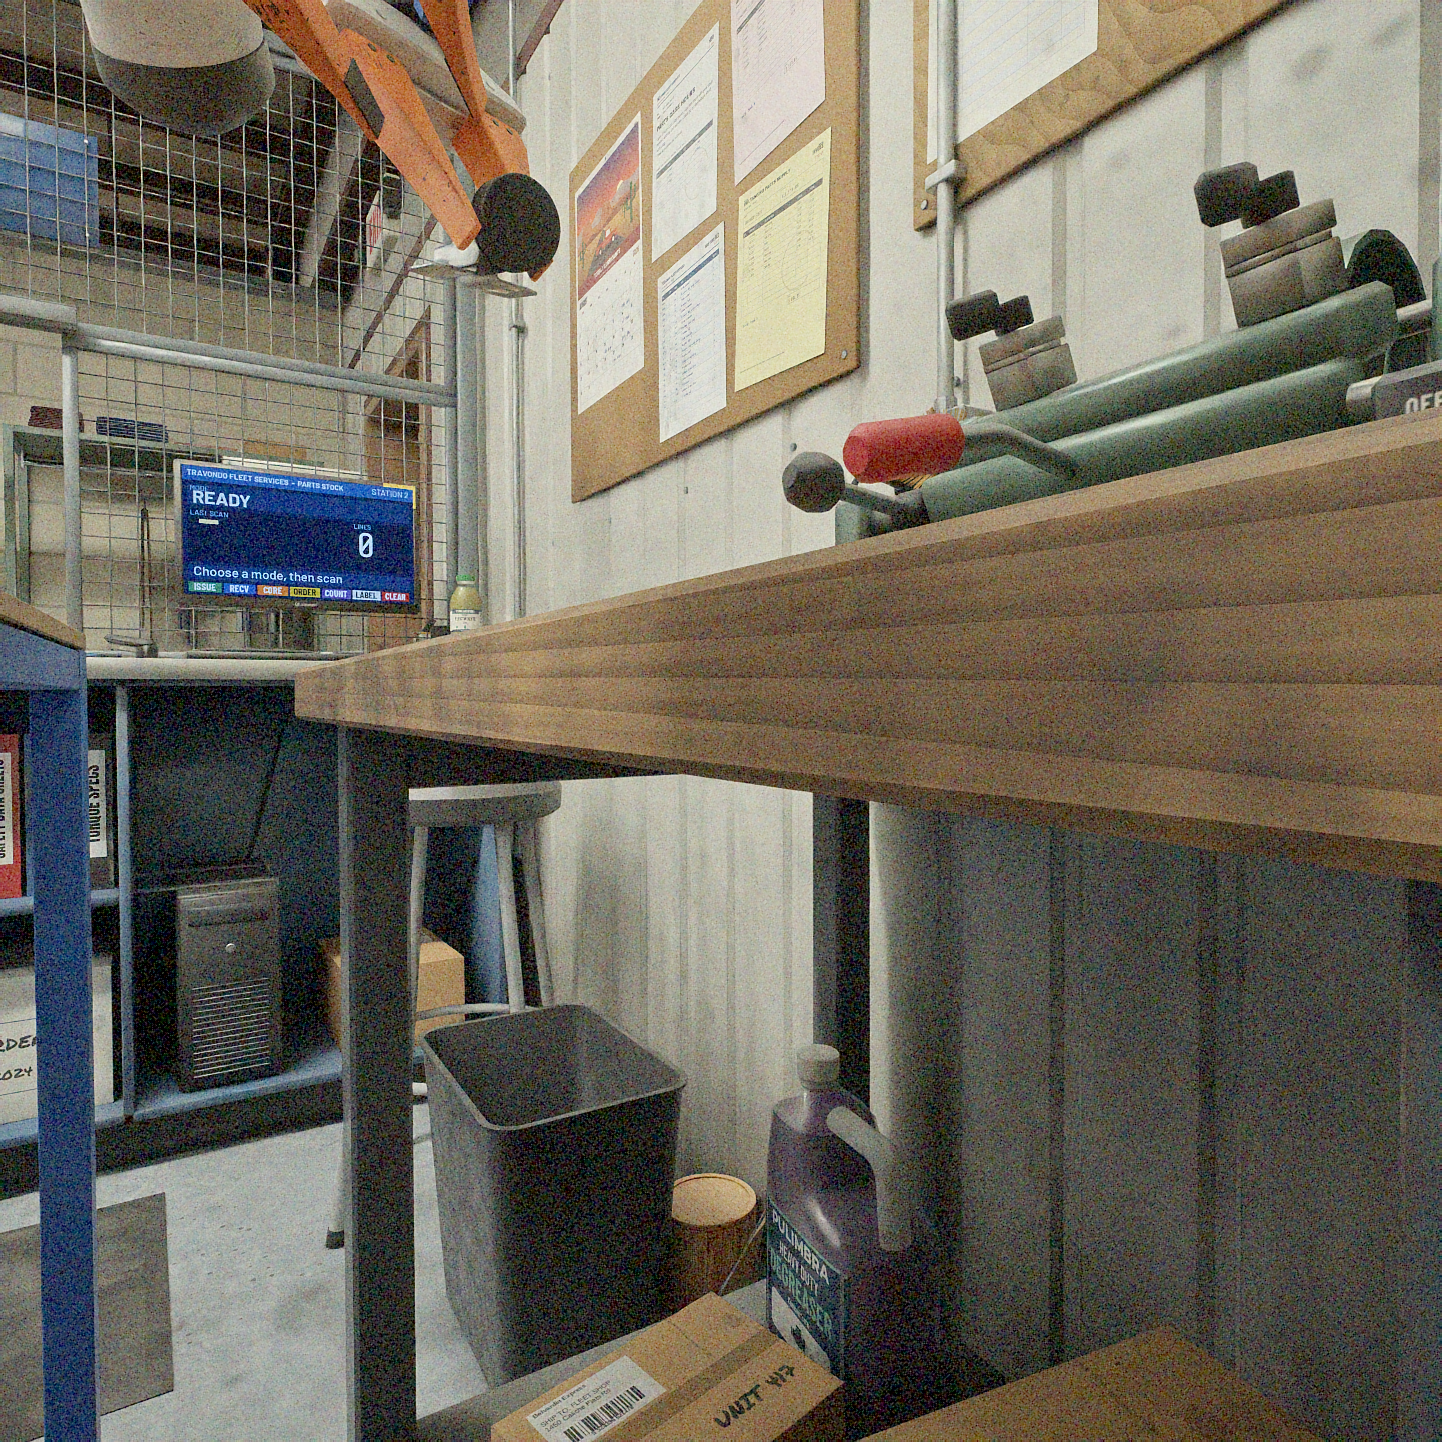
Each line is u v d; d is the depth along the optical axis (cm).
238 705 217.3
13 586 333.2
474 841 217.3
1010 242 93.0
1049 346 43.6
